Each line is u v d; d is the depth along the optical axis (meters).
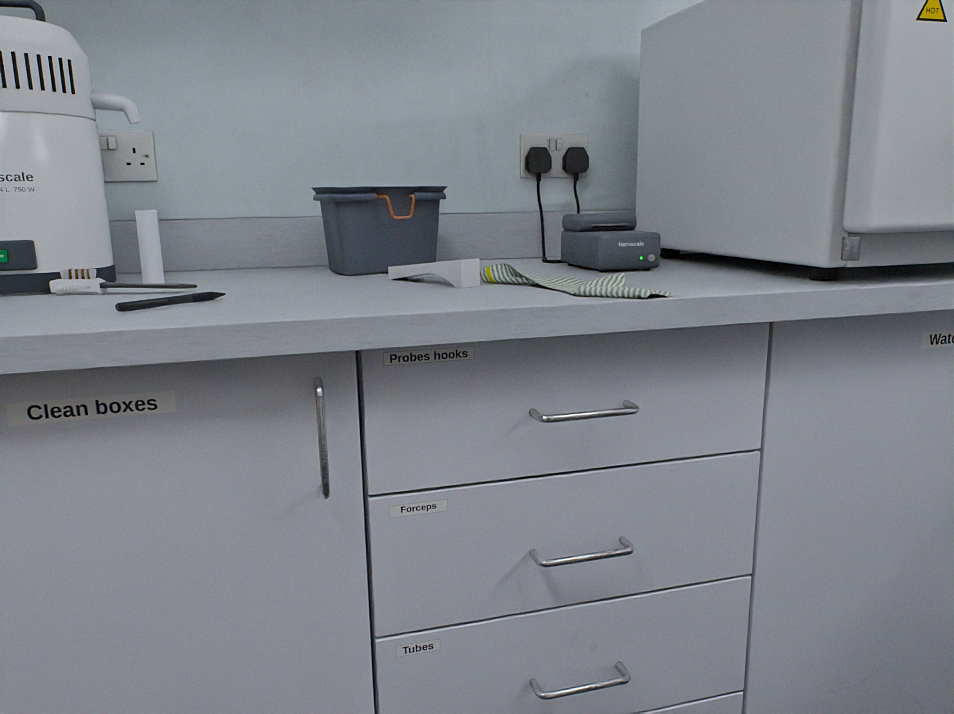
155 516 0.827
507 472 0.933
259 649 0.892
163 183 1.315
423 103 1.407
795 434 1.043
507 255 1.482
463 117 1.433
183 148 1.312
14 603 0.805
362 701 0.944
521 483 0.942
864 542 1.119
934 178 0.933
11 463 0.775
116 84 1.264
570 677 1.024
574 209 1.532
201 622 0.866
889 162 0.910
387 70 1.378
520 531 0.956
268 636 0.892
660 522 1.012
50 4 1.215
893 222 0.930
